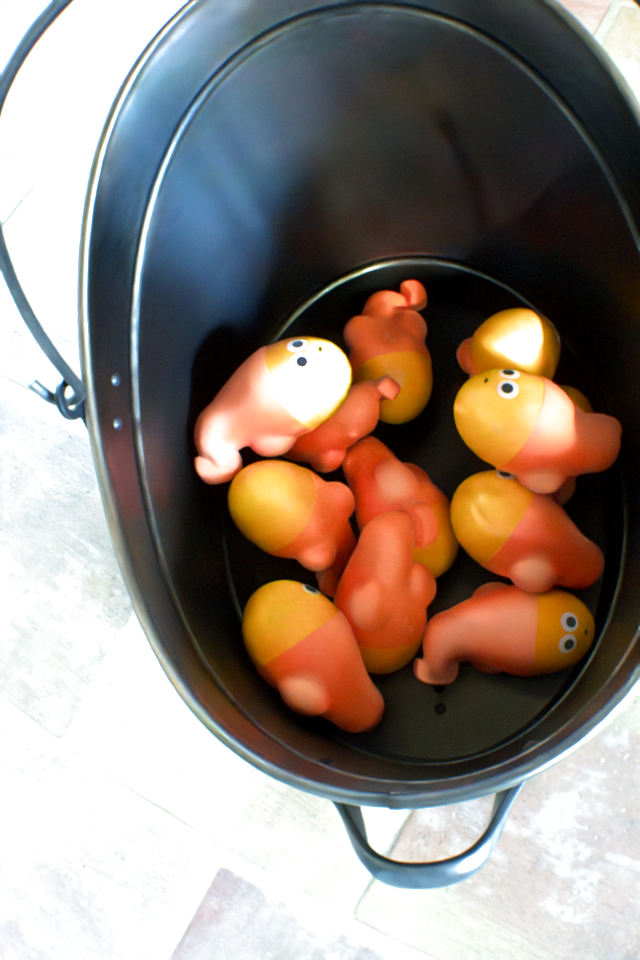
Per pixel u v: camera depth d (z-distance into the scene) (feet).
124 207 1.358
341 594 1.632
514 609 1.556
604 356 1.626
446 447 1.916
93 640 2.083
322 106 1.489
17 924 1.841
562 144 1.352
